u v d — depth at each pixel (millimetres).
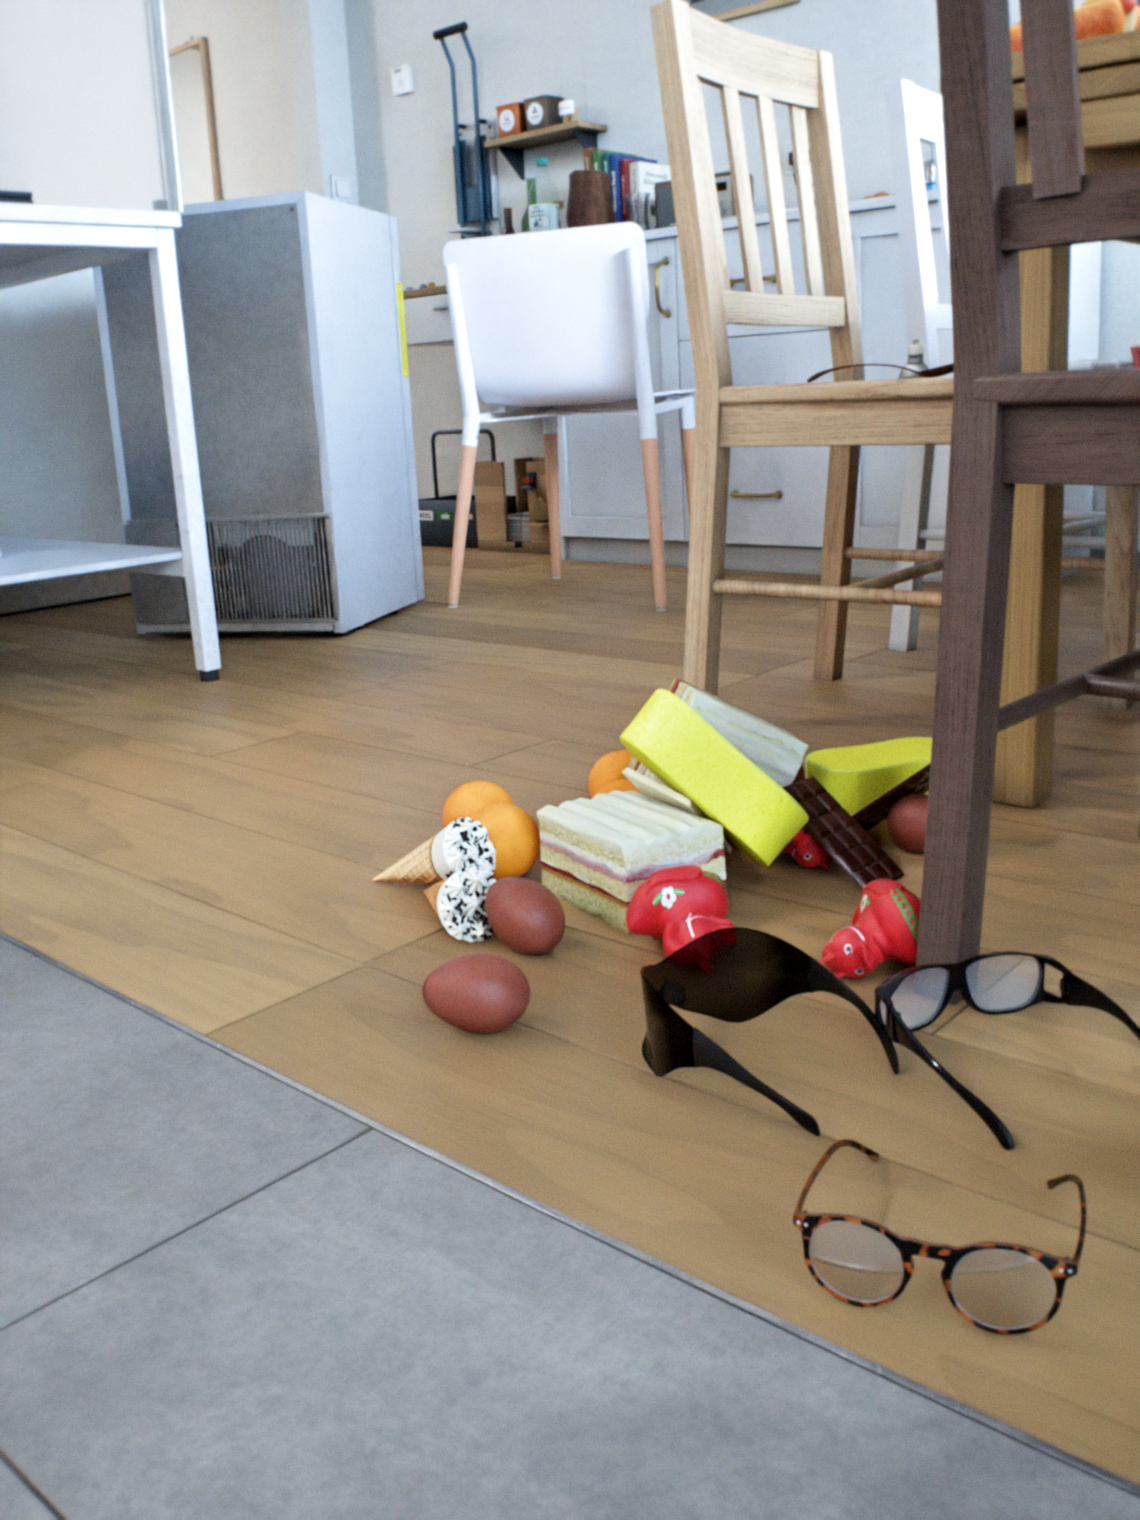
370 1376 631
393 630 2739
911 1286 675
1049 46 792
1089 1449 560
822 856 1255
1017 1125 817
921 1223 727
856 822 1271
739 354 3195
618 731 1829
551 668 2274
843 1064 905
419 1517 546
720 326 1650
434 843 1215
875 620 2579
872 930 1022
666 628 2601
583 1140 829
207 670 2304
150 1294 697
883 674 2101
